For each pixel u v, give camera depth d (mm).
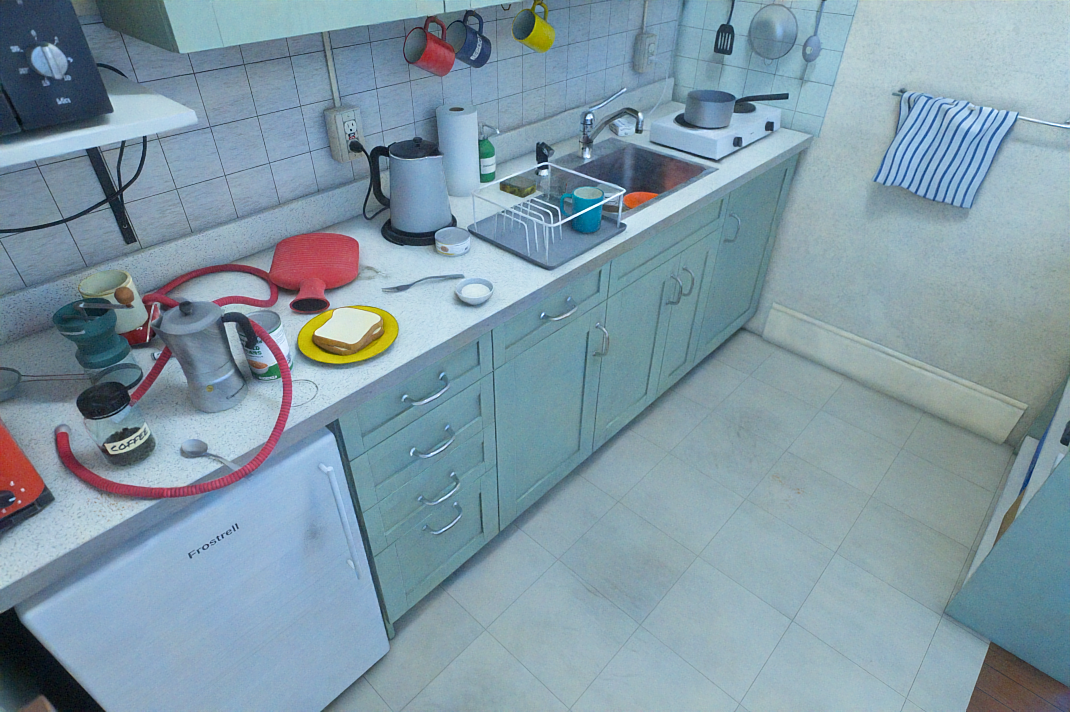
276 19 1043
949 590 1823
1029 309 2059
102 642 957
